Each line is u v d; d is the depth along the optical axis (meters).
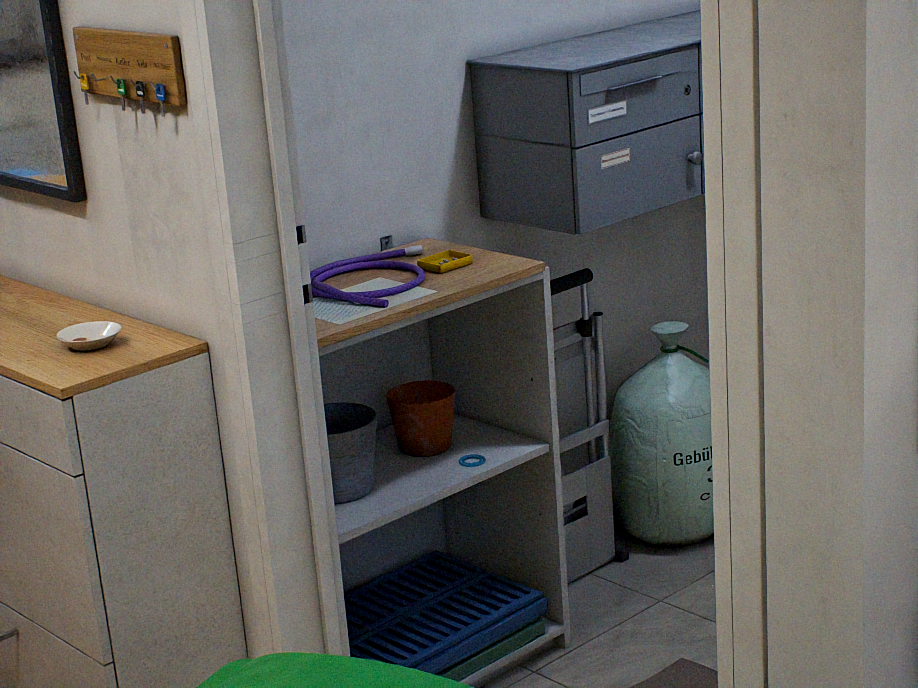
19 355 2.725
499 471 3.234
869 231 1.537
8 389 2.688
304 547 2.787
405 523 3.573
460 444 3.348
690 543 3.881
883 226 1.552
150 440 2.681
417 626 3.307
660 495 3.780
